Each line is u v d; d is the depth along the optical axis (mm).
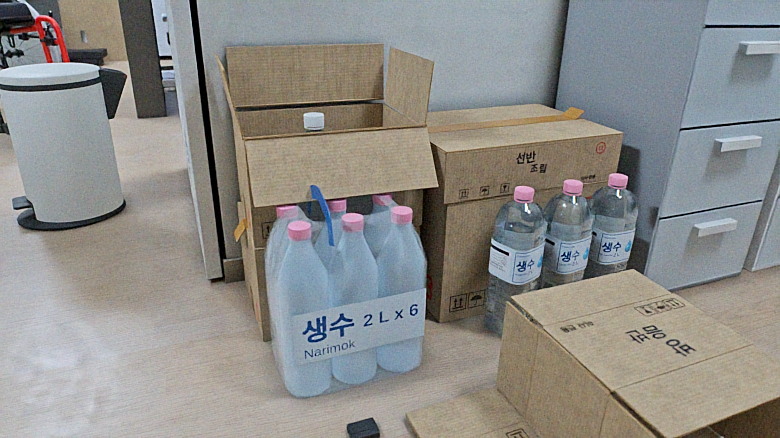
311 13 1157
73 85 1468
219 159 1204
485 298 1205
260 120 1186
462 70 1340
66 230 1564
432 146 1069
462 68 1338
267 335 1109
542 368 831
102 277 1330
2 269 1354
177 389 980
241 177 1122
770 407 785
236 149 1164
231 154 1210
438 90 1337
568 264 1104
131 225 1604
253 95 1161
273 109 1189
